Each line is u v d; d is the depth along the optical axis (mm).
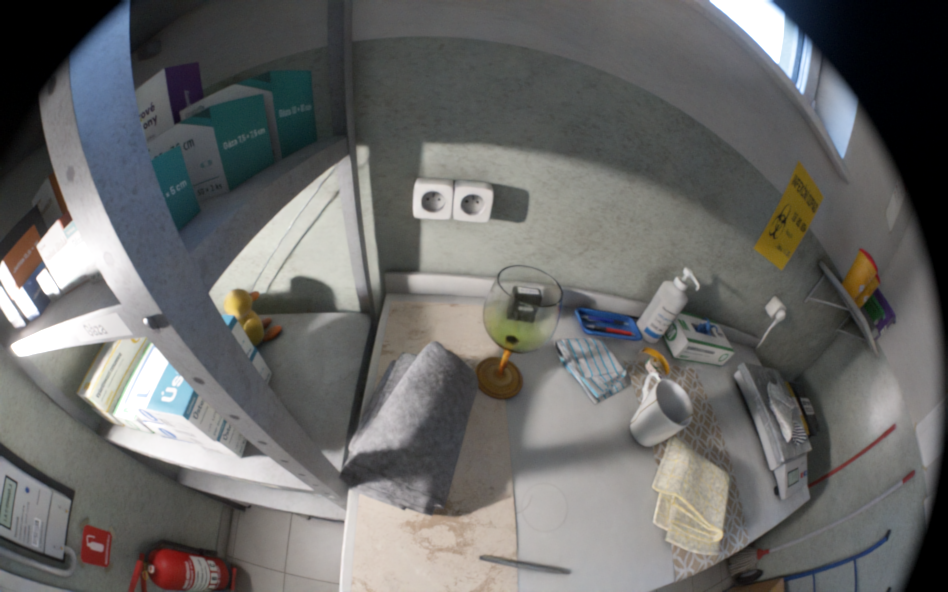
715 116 190
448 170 391
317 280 578
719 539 295
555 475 401
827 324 459
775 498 354
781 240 324
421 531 347
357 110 293
